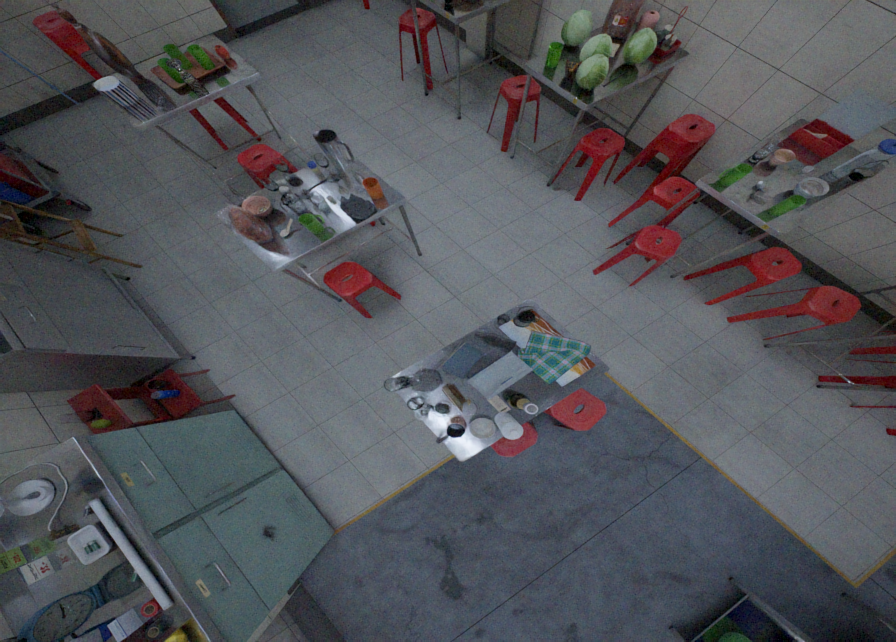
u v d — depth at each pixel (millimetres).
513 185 2340
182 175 2394
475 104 2546
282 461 1852
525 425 1468
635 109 2118
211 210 2309
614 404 1918
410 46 2724
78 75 2455
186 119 2536
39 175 2163
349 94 2588
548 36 2166
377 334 2049
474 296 2112
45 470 1069
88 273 1891
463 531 1747
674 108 1943
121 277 2118
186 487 1269
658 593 1662
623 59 1622
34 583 983
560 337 1271
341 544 1736
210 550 1148
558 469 1825
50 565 986
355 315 2085
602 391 1939
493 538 1736
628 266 2158
